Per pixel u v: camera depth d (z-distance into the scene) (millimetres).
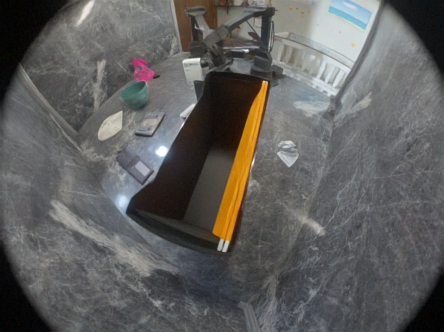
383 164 153
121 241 256
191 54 699
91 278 96
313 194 430
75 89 421
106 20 259
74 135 544
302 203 419
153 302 148
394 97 128
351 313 63
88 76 453
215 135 515
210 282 328
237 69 747
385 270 64
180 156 285
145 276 206
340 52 888
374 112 215
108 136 534
